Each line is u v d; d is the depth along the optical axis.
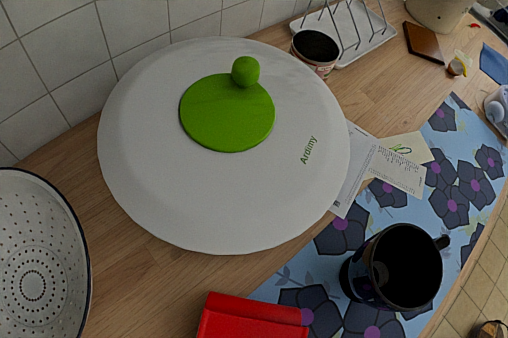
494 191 0.479
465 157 0.508
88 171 0.408
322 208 0.268
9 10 0.239
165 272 0.358
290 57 0.351
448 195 0.462
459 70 0.619
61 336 0.272
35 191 0.301
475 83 0.628
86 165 0.411
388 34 0.647
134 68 0.319
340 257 0.393
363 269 0.290
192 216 0.241
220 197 0.249
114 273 0.348
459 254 0.411
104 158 0.264
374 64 0.591
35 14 0.266
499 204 0.468
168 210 0.242
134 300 0.336
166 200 0.243
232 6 0.484
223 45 0.336
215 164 0.260
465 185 0.476
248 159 0.266
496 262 1.351
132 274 0.351
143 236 0.376
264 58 0.332
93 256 0.354
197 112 0.275
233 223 0.243
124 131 0.268
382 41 0.605
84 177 0.402
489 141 0.540
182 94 0.290
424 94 0.572
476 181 0.484
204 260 0.372
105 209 0.386
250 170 0.262
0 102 0.307
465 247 0.418
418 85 0.583
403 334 0.347
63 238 0.327
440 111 0.555
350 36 0.618
